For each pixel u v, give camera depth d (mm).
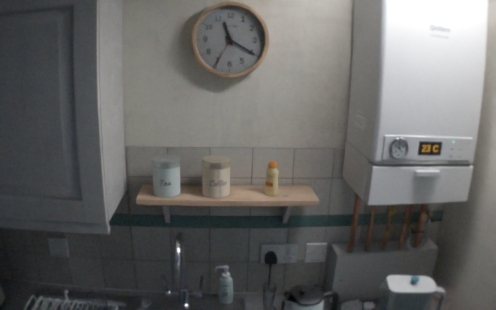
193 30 1313
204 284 1624
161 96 1415
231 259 1595
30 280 1599
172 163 1344
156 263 1588
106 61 1152
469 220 1380
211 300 1580
